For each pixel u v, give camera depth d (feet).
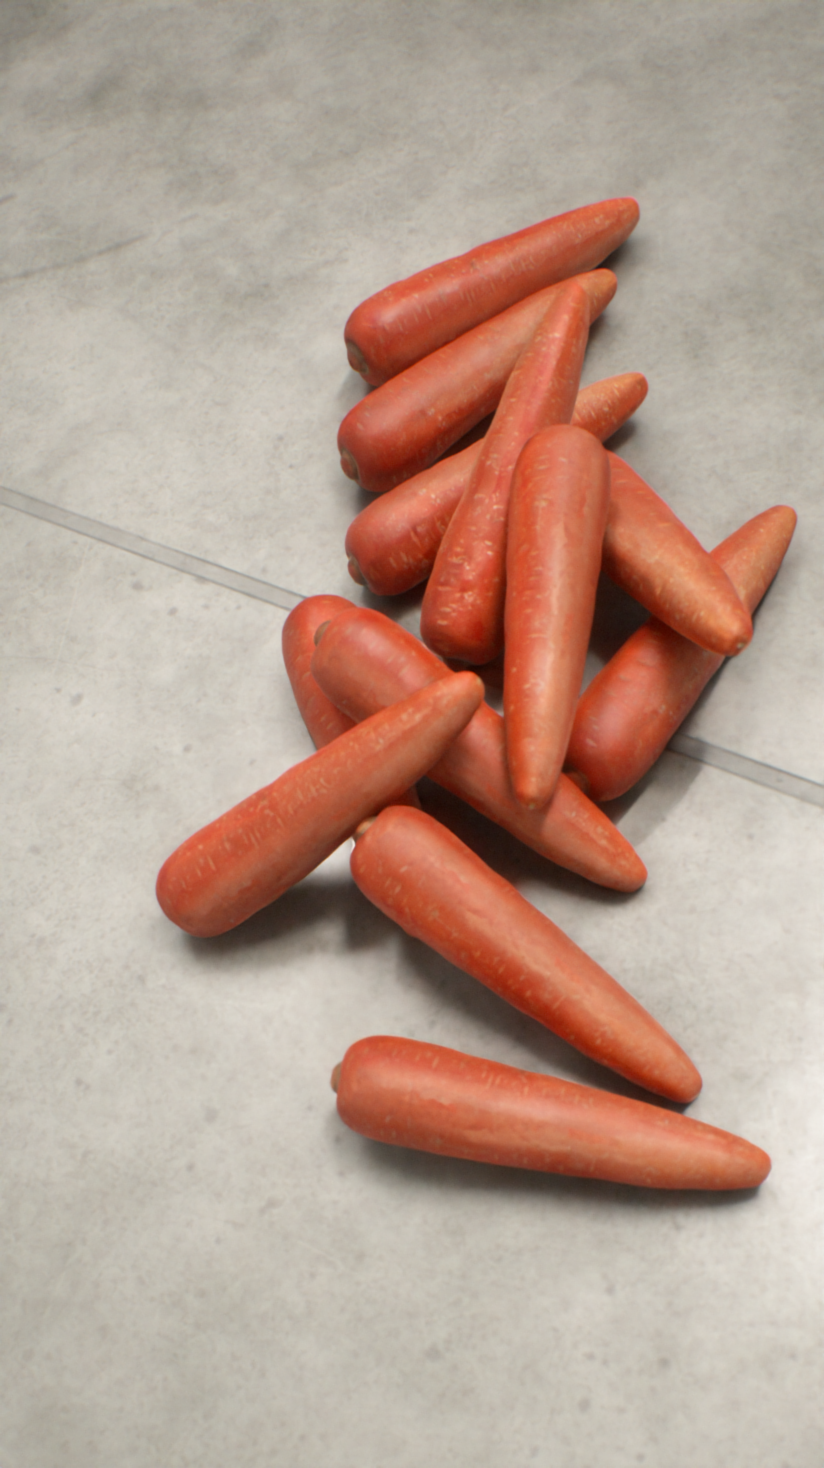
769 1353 1.453
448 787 1.641
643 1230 1.523
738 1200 1.518
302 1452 1.497
